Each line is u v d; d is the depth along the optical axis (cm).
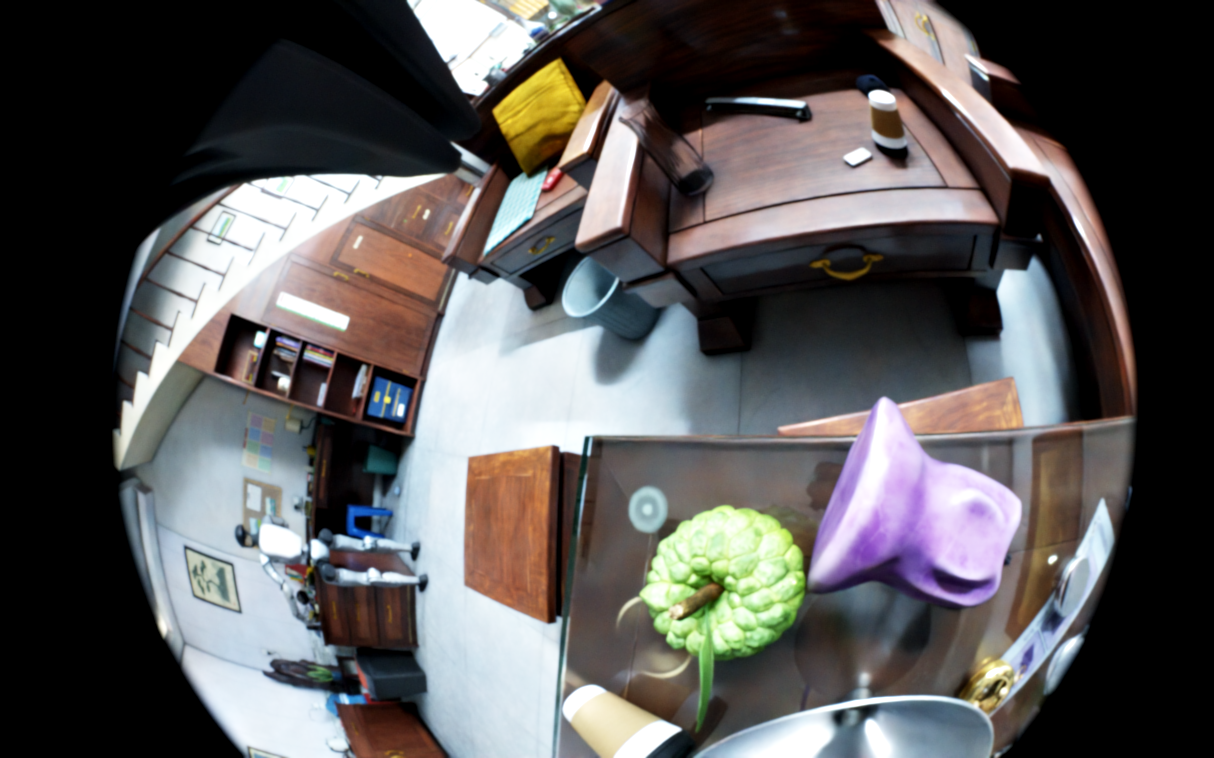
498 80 79.4
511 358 154.8
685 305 79.0
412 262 215.3
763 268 52.8
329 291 163.8
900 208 31.1
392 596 165.2
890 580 11.4
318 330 160.2
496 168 119.3
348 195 158.6
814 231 40.0
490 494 71.7
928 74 14.5
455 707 132.2
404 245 207.8
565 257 149.4
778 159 45.7
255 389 121.1
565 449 117.5
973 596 7.7
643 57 51.7
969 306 42.7
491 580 65.5
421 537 184.4
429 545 174.5
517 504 64.9
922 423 27.3
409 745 115.3
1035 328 32.2
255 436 162.5
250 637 102.8
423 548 180.1
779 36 35.7
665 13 36.4
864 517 10.4
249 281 107.2
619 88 63.1
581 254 141.9
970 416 23.2
